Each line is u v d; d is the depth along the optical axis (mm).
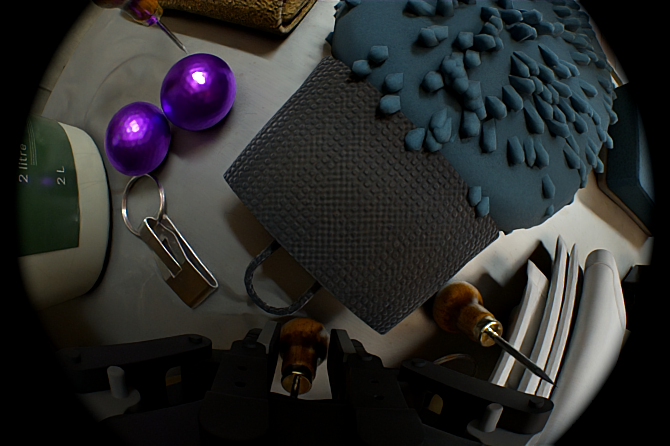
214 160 155
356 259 111
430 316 158
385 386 61
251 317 157
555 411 73
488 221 115
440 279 118
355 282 112
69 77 152
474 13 103
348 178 110
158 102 154
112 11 151
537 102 103
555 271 127
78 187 115
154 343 69
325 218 110
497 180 107
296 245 111
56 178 96
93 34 151
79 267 119
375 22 105
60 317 154
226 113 140
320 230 110
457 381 72
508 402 53
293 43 155
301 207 111
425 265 114
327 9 155
